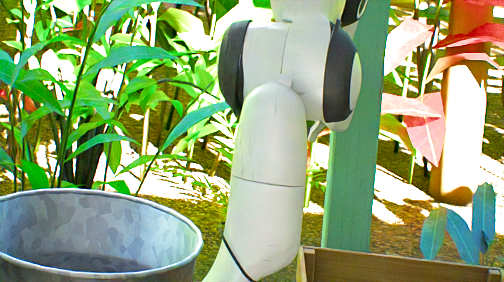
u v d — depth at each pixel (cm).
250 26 217.0
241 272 206.8
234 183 208.6
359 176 283.4
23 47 442.3
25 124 439.6
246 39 215.4
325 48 213.2
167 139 440.3
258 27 216.4
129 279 233.8
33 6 656.7
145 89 520.1
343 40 214.3
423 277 279.3
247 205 206.6
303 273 264.9
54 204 267.8
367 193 284.0
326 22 217.5
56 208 268.0
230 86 214.9
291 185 206.8
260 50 214.0
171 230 263.7
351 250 286.0
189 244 258.0
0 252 235.4
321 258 278.5
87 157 574.8
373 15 277.9
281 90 207.9
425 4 860.4
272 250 206.4
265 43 214.3
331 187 283.8
